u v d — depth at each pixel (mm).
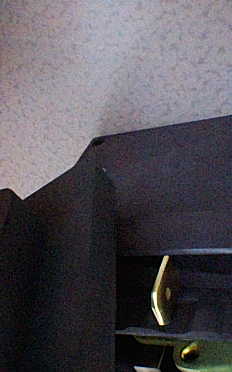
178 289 69
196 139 104
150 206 90
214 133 103
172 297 66
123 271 72
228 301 65
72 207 64
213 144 100
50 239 62
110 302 52
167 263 66
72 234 59
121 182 101
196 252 65
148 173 100
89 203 62
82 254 54
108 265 56
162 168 100
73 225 61
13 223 58
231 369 68
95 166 69
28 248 58
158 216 74
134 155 109
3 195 64
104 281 54
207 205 84
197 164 96
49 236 63
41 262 59
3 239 55
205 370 70
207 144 101
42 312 51
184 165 97
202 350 73
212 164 94
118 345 89
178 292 68
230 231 65
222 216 68
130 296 72
